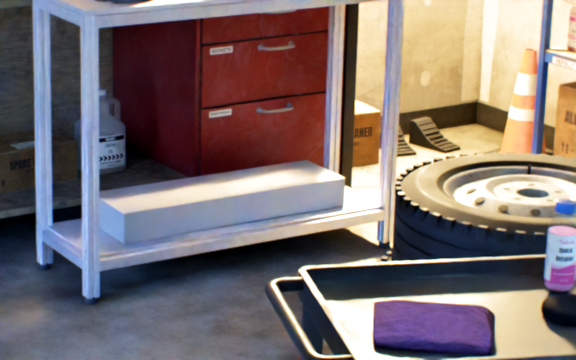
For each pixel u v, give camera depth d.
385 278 2.867
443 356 2.551
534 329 2.668
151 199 5.163
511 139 6.509
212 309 4.951
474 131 7.004
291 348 4.678
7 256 5.355
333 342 2.589
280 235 5.276
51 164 5.151
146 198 5.172
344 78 5.859
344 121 5.902
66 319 4.846
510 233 3.679
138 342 4.692
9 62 5.742
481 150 6.721
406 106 6.887
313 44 5.722
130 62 5.863
